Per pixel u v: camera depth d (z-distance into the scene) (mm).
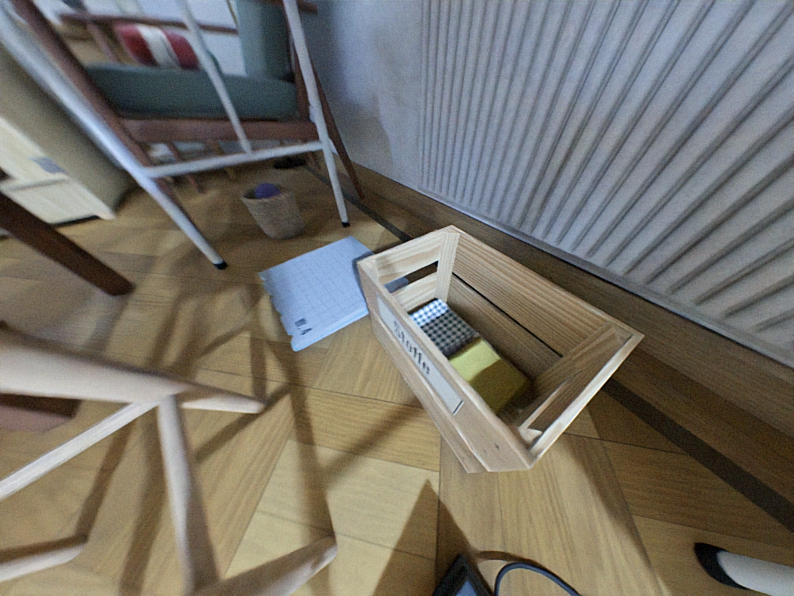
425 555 243
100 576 238
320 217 856
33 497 286
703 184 216
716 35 179
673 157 226
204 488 288
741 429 318
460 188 470
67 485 294
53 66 327
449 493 278
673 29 192
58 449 180
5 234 834
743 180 198
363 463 303
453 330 417
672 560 235
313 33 875
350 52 741
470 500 273
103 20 685
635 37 210
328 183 1139
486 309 385
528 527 255
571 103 272
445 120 425
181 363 420
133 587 232
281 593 160
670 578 227
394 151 789
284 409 356
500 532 253
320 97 685
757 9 162
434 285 462
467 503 271
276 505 275
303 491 283
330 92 977
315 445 319
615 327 219
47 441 332
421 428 331
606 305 429
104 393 168
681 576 228
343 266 557
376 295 292
